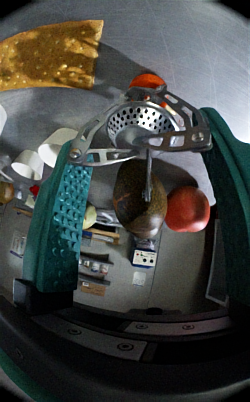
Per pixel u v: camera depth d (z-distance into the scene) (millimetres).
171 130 61
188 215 186
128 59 62
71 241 54
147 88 69
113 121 58
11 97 88
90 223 407
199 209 183
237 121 83
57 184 52
